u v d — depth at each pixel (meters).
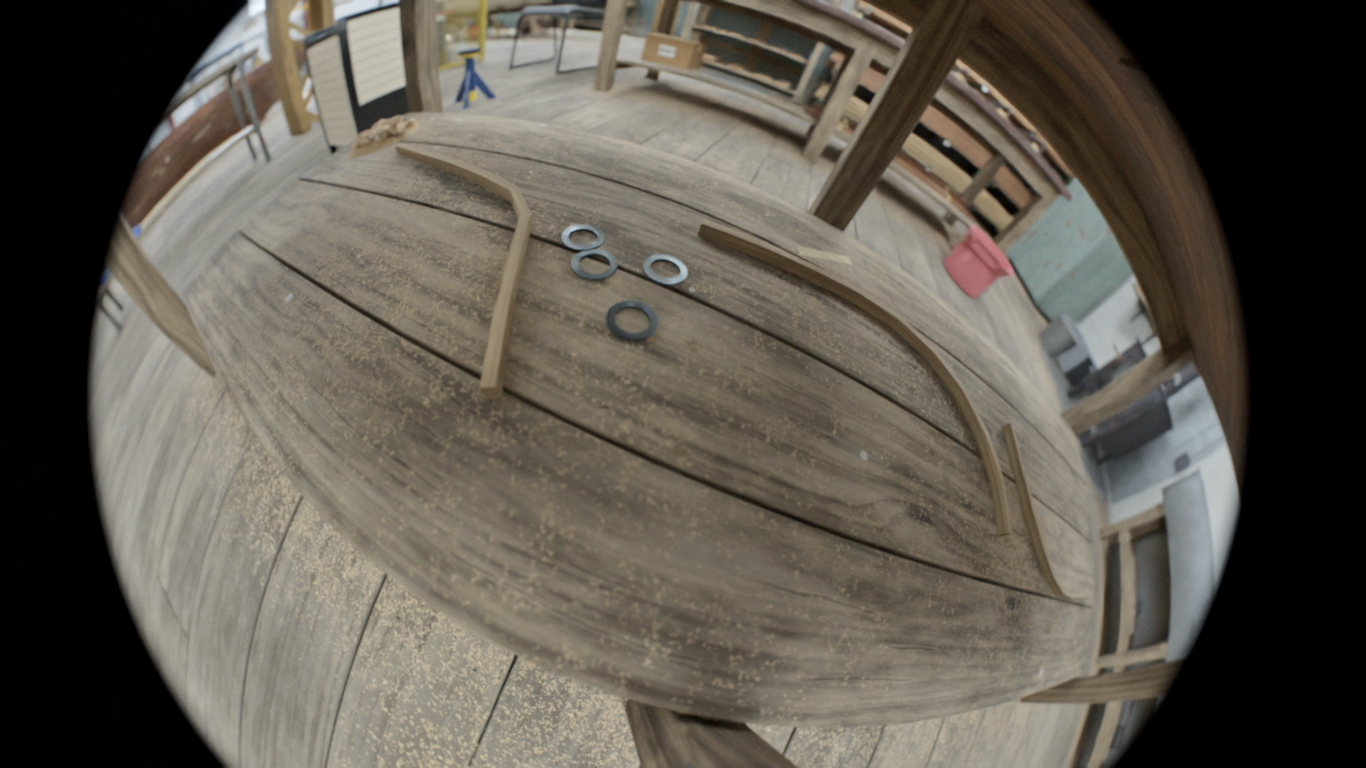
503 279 0.326
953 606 0.281
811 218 0.595
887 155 0.440
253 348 0.223
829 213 0.594
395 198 0.397
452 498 0.240
